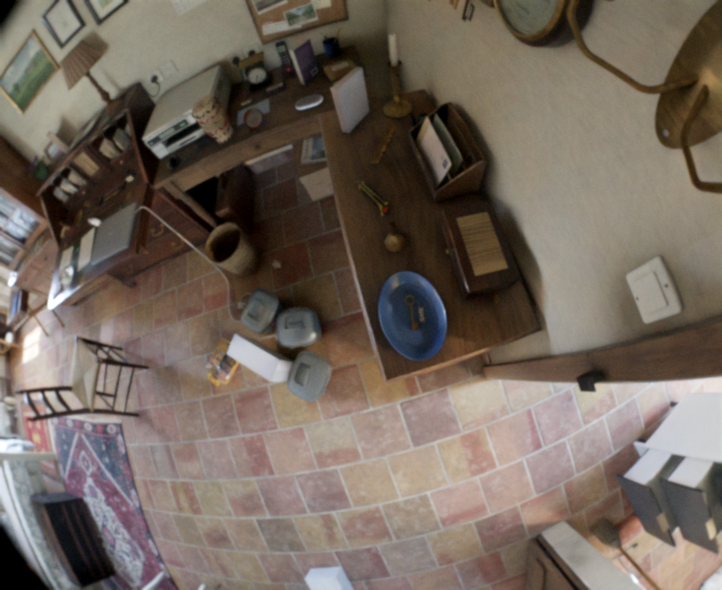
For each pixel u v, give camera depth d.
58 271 0.823
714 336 0.208
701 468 0.682
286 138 1.123
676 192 0.248
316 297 1.565
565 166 0.449
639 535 1.012
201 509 1.110
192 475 1.187
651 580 0.470
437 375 1.430
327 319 1.527
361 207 0.802
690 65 0.151
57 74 0.415
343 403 1.383
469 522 1.162
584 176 0.411
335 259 1.637
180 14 0.666
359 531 1.143
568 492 1.187
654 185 0.279
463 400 1.387
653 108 0.233
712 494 0.703
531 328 0.689
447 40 0.671
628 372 0.376
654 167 0.269
